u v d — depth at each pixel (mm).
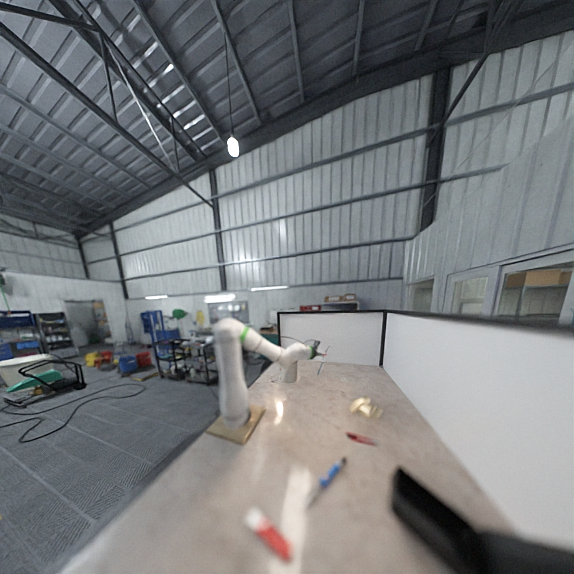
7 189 4528
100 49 2401
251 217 4197
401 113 2913
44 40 2263
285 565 375
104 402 2419
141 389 2796
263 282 4440
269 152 3782
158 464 1412
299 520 455
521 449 414
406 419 841
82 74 2640
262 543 412
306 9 2263
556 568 297
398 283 3370
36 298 4465
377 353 1561
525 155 1266
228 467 615
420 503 463
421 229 3081
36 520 1057
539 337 383
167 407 2251
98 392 2736
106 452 1547
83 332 6637
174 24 2279
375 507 479
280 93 3150
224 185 4268
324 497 509
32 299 4403
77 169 4133
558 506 343
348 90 3011
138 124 3398
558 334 350
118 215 5612
